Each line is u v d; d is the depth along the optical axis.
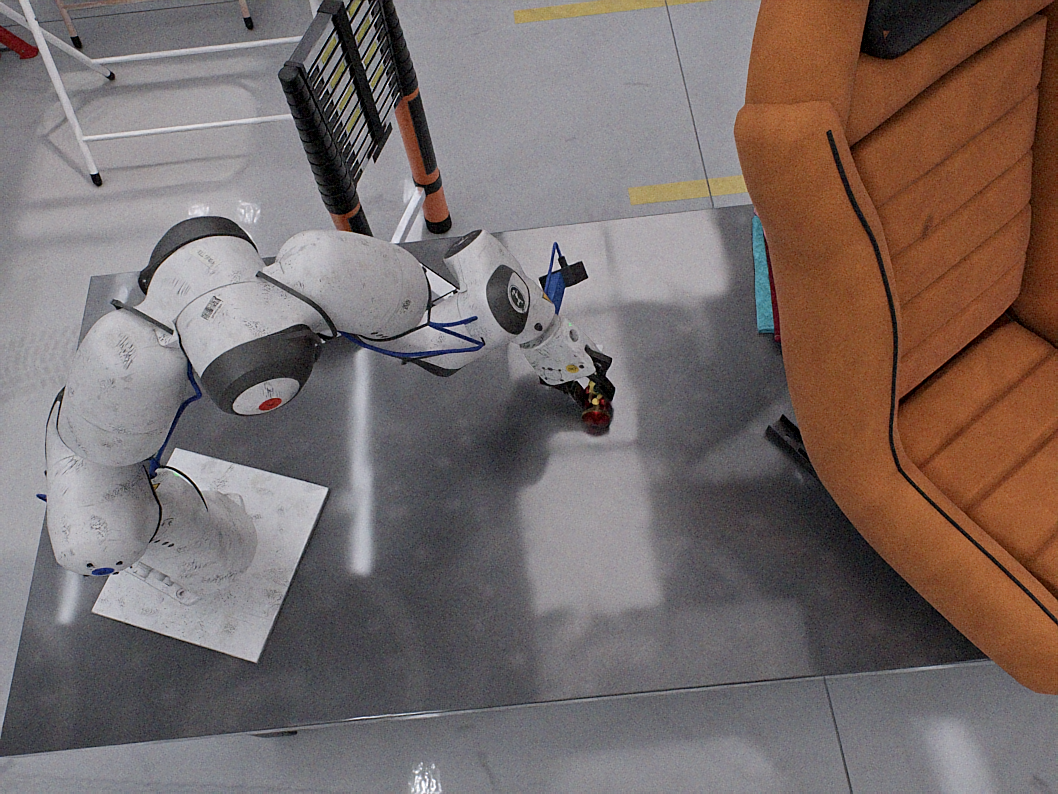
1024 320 1.263
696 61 2.777
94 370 0.779
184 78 2.911
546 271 1.501
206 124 2.606
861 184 0.820
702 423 1.345
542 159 2.631
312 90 1.623
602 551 1.260
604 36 2.862
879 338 0.914
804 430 1.120
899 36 0.817
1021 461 1.126
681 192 2.532
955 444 1.156
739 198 2.507
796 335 1.005
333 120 1.730
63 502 0.923
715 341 1.412
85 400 0.804
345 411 1.400
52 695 1.221
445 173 2.633
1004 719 1.815
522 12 2.945
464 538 1.285
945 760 1.787
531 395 1.389
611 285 1.478
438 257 1.532
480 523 1.294
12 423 2.327
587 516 1.287
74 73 2.960
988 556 0.996
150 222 2.624
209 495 1.232
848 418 1.019
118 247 2.587
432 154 2.246
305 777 1.859
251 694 1.201
